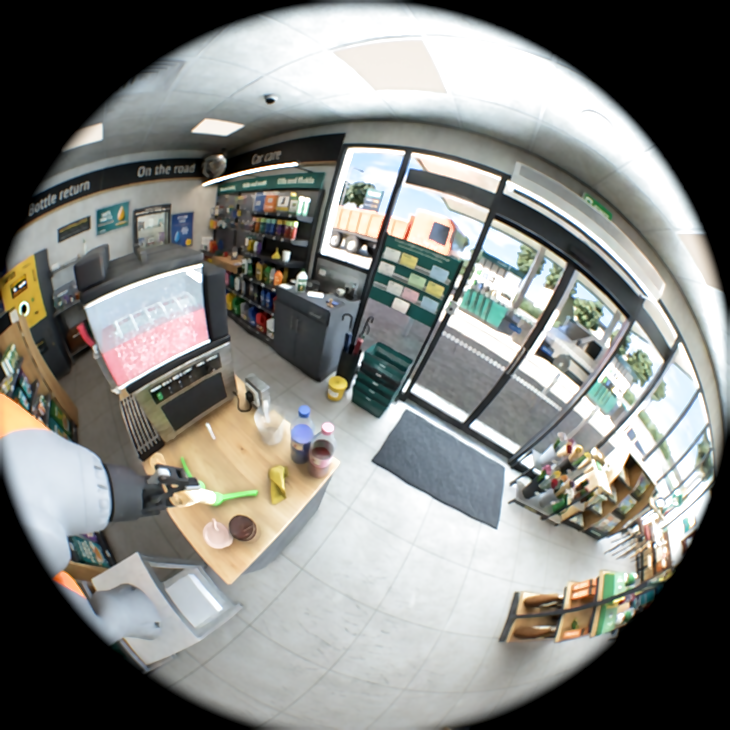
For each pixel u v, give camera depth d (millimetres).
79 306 944
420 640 579
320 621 667
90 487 61
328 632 606
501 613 666
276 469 636
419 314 1834
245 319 2690
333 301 1884
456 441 2165
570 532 1243
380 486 1596
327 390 2304
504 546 1224
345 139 1275
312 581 896
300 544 1087
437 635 602
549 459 1492
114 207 893
